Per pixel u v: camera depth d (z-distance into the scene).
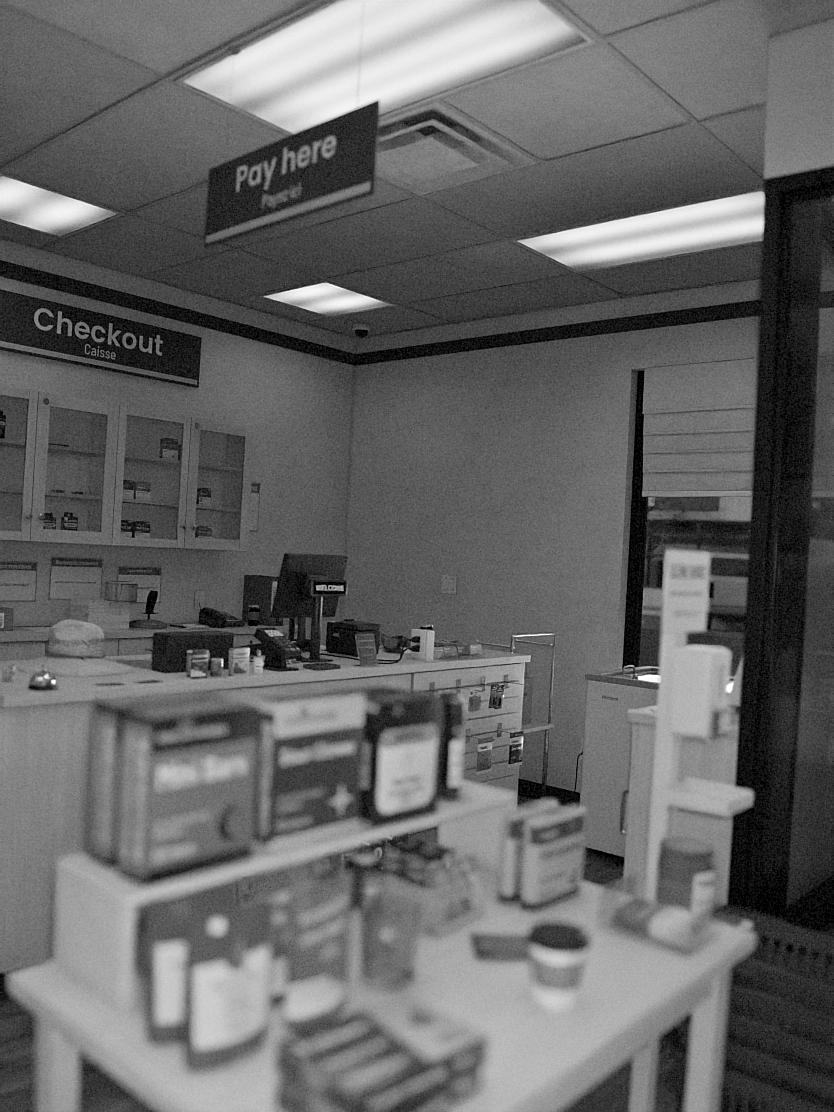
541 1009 1.287
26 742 2.702
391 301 5.493
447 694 1.871
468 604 5.787
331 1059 0.997
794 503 2.531
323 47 2.699
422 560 6.046
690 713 1.902
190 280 5.271
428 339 6.078
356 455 6.476
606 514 5.172
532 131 3.192
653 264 4.550
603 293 5.103
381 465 6.316
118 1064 1.100
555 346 5.430
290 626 4.271
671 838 1.905
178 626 5.224
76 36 2.679
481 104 3.016
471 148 3.433
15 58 2.828
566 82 2.838
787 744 2.520
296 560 3.782
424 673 3.996
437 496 5.982
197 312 5.510
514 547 5.574
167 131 3.328
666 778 1.963
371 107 2.297
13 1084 2.269
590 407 5.262
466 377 5.859
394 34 2.610
